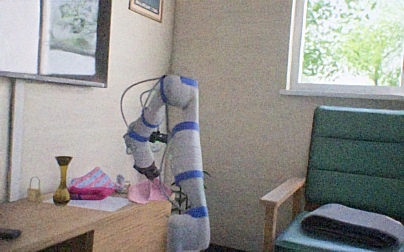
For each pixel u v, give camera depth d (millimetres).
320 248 1447
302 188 2235
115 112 2085
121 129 2144
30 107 1585
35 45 1500
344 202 1924
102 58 1854
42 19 1521
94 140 1951
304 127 2228
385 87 2121
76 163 1849
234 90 2397
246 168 2370
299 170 2241
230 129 2409
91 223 1339
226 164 2422
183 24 2535
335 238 1525
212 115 2457
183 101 1207
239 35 2381
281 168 2283
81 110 1852
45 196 1635
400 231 1539
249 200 2363
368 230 1471
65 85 1748
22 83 1520
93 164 1959
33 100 1596
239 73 2383
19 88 1509
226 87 2418
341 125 2008
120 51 2083
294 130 2251
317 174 2004
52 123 1697
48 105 1669
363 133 1962
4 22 1373
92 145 1941
